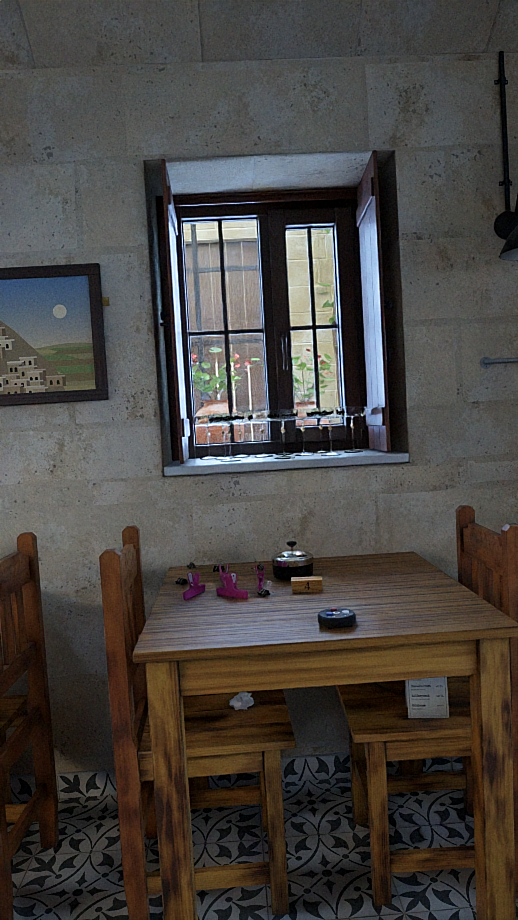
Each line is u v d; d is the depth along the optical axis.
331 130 2.069
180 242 2.474
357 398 2.512
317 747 2.178
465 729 1.547
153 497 2.110
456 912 1.550
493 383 2.134
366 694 1.769
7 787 2.072
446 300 2.113
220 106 2.051
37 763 1.868
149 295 2.074
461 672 1.367
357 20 1.966
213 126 2.053
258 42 2.000
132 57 2.011
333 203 2.489
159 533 2.117
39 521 2.100
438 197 2.094
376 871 1.580
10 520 2.097
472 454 2.144
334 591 1.690
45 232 2.050
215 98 2.049
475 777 1.416
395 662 1.360
